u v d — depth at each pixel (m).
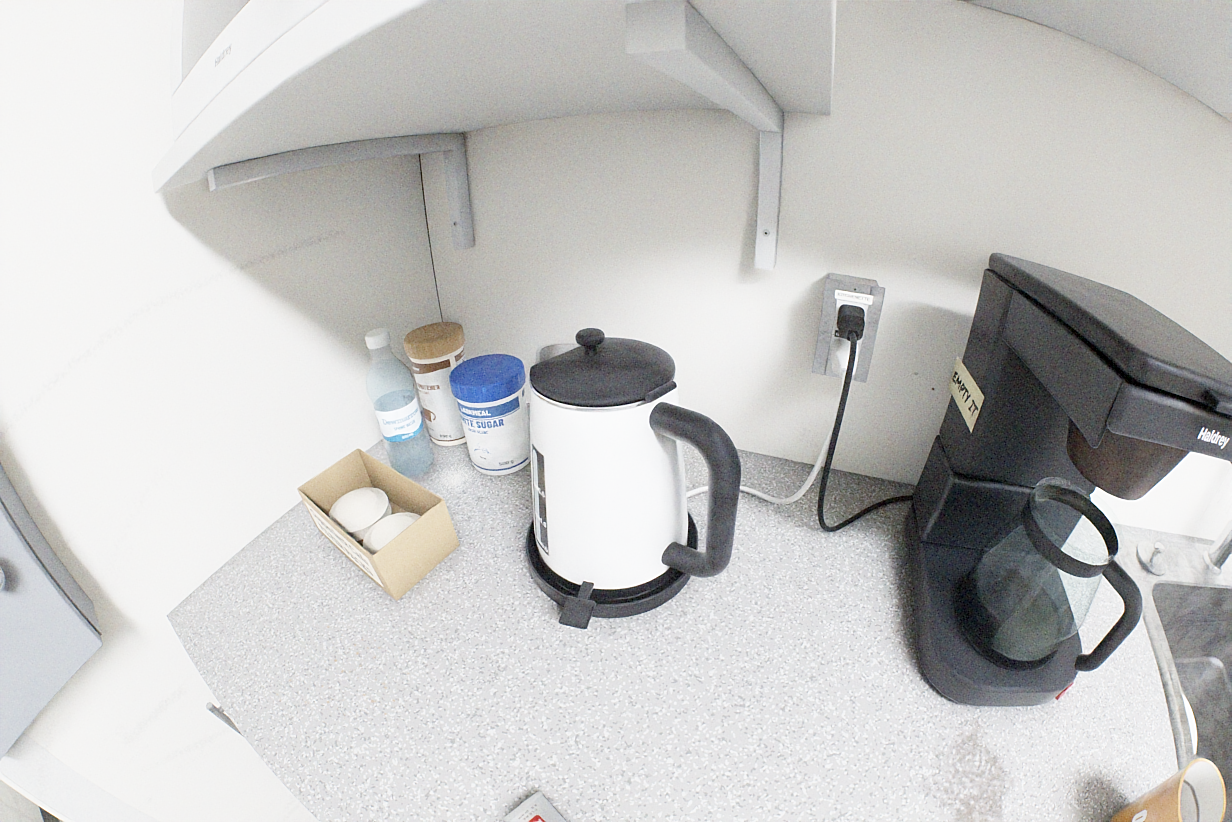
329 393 0.561
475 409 0.535
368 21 0.105
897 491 0.531
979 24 0.263
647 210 0.524
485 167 0.577
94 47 0.124
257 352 0.443
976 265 0.392
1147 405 0.126
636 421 0.330
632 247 0.555
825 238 0.456
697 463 0.604
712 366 0.590
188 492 0.368
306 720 0.273
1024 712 0.245
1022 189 0.329
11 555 0.113
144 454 0.311
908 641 0.345
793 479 0.567
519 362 0.570
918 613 0.352
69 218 0.180
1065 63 0.233
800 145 0.418
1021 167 0.319
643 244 0.547
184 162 0.200
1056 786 0.171
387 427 0.529
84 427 0.237
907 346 0.470
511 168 0.564
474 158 0.576
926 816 0.199
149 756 0.242
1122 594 0.181
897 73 0.335
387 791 0.236
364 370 0.615
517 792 0.252
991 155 0.330
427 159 0.606
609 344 0.388
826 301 0.443
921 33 0.299
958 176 0.359
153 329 0.307
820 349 0.470
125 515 0.286
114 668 0.237
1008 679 0.250
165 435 0.336
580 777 0.266
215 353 0.388
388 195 0.578
